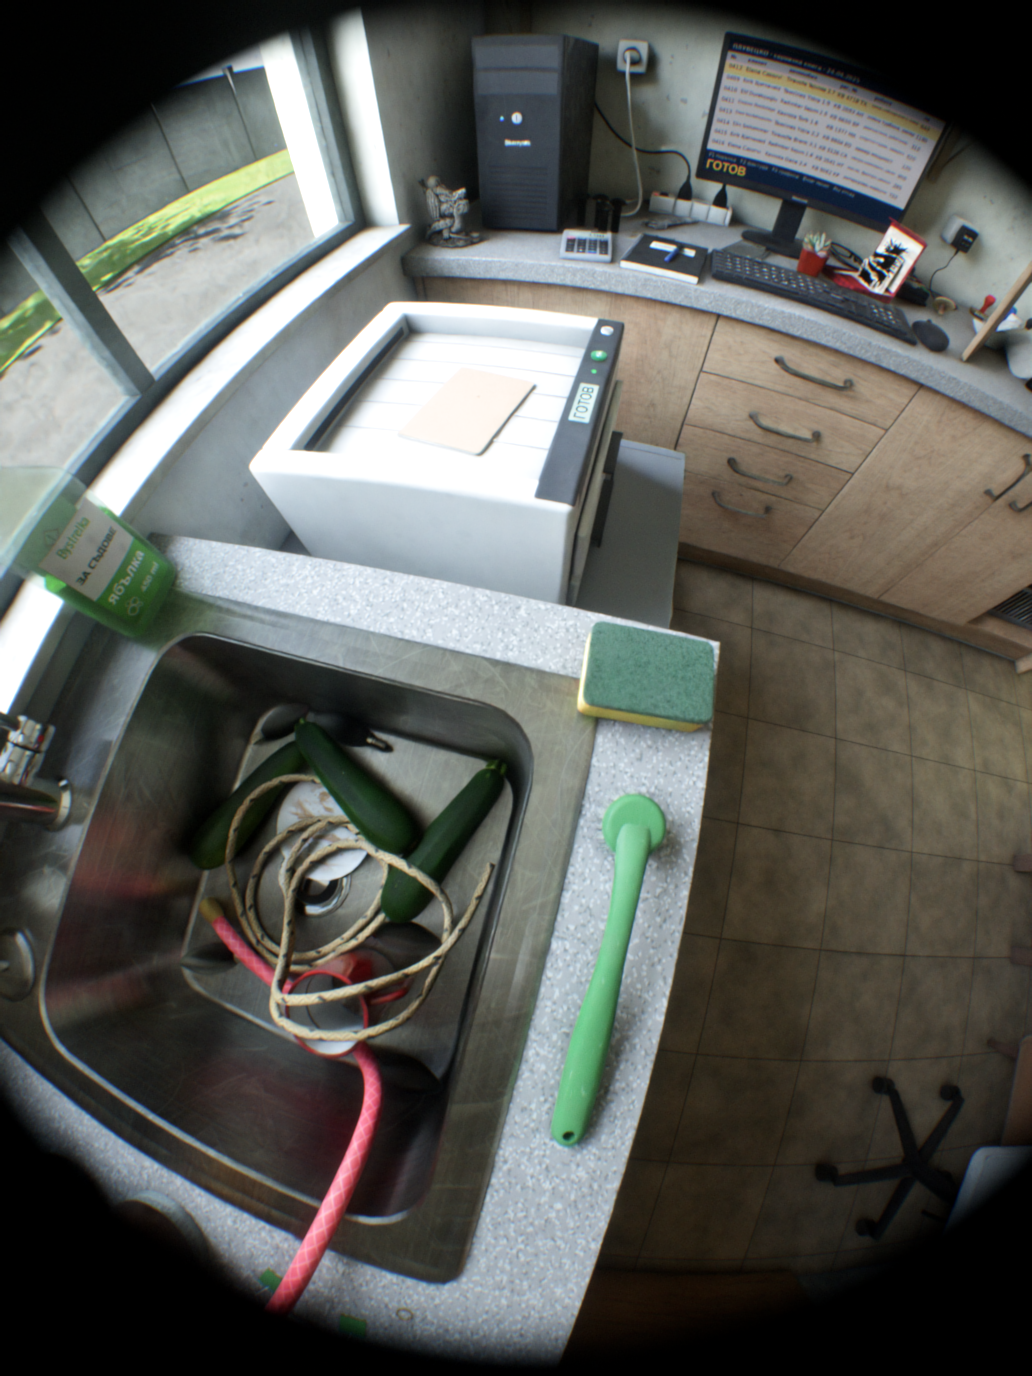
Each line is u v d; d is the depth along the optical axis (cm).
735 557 139.1
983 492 77.7
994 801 115.3
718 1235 70.2
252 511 53.8
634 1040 23.6
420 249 65.7
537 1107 21.9
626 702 28.6
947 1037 87.8
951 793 116.8
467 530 40.5
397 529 42.7
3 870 24.5
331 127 41.4
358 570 36.3
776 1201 73.2
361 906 41.2
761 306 59.9
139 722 31.9
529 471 40.7
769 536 117.5
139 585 31.4
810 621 139.5
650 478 67.4
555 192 60.4
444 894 38.2
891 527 98.7
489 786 42.8
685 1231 71.3
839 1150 77.8
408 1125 28.3
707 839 113.1
